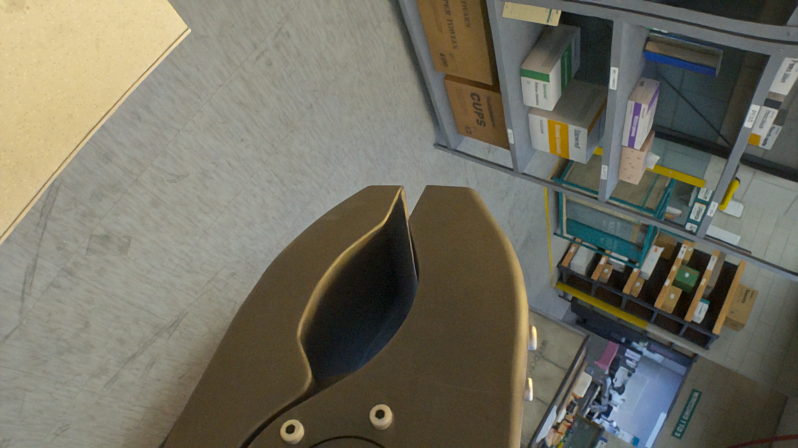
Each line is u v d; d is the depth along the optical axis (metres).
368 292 0.135
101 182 1.207
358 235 0.125
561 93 1.879
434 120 2.376
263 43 1.435
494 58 1.790
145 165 1.288
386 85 1.971
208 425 0.086
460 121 2.275
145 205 1.332
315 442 0.081
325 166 1.860
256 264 1.767
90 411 1.420
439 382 0.087
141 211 1.329
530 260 4.932
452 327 0.095
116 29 0.283
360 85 1.845
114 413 1.499
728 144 1.914
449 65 1.920
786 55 1.020
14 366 1.177
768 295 5.516
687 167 2.194
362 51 1.784
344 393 0.088
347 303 0.126
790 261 5.614
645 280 6.101
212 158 1.447
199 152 1.404
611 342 9.173
